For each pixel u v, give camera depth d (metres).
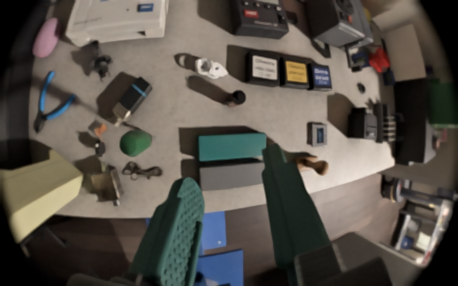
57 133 0.245
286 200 0.059
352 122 0.403
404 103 0.479
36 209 0.124
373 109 0.458
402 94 0.483
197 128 0.319
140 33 0.268
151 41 0.286
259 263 1.277
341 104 0.411
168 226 0.076
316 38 0.360
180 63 0.304
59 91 0.241
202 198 0.122
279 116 0.361
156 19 0.228
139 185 0.297
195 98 0.315
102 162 0.276
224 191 0.339
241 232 1.211
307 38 0.374
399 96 0.499
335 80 0.402
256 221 1.237
